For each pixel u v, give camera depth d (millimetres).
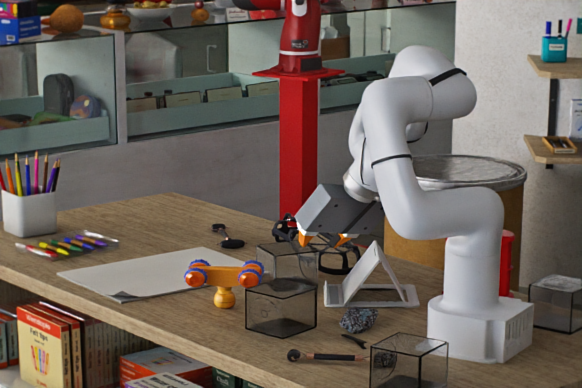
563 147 4944
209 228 3064
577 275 5236
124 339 2904
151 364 2836
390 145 2289
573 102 4991
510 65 5136
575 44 5008
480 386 2245
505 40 5127
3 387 2933
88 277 2756
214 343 2429
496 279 2364
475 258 2335
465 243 2337
